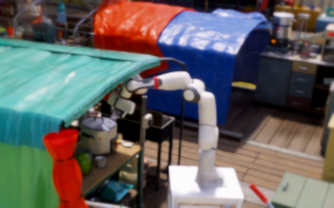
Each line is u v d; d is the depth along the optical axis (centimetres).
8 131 255.8
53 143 230.3
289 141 517.9
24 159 256.1
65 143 231.5
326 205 309.6
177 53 514.7
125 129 396.6
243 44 669.5
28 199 262.7
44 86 282.4
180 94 528.3
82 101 258.3
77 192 240.6
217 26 540.2
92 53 333.5
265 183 425.3
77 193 240.9
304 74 581.0
